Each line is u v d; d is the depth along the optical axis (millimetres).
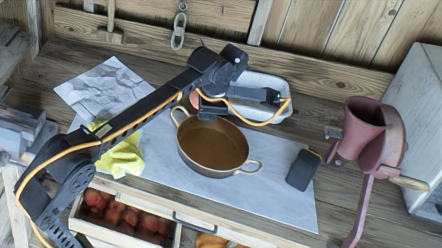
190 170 1108
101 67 1472
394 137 812
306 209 1013
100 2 1457
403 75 1151
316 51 1338
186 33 1395
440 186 955
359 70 1239
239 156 1141
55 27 1600
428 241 949
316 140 1195
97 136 702
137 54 1521
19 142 1077
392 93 1192
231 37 1426
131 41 1499
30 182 695
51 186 1787
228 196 1044
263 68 1357
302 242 949
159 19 1495
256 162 1059
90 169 672
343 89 1291
